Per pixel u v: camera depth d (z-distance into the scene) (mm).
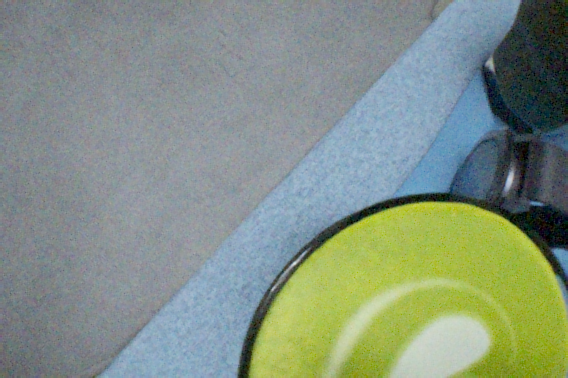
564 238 129
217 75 1138
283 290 72
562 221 134
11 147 1062
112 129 1087
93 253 997
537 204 167
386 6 1225
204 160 1073
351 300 72
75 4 1202
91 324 947
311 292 72
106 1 1204
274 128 1102
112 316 957
